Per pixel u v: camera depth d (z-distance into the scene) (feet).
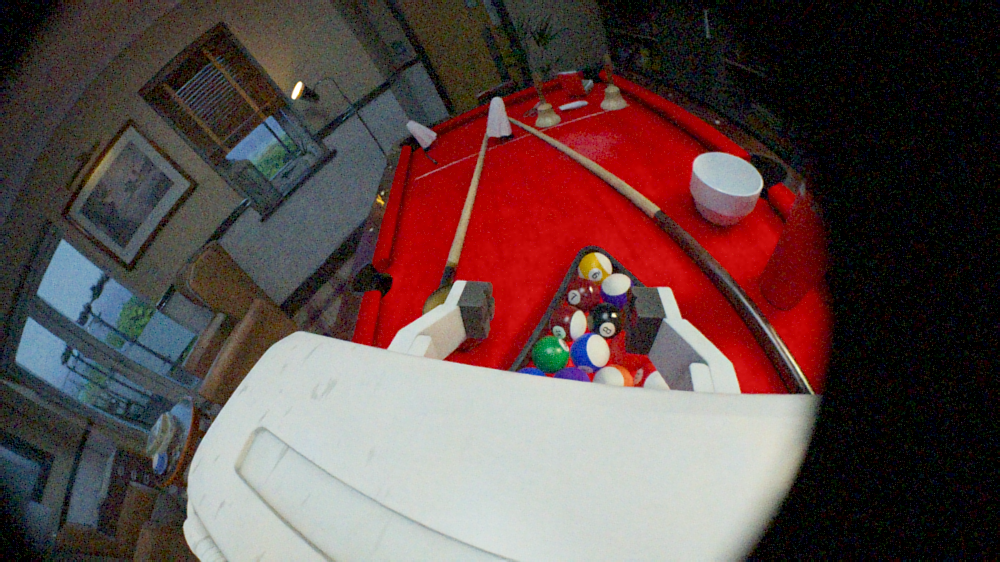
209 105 4.517
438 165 2.780
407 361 0.236
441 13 6.380
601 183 1.426
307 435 0.205
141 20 2.638
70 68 2.091
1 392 3.063
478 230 1.827
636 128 1.475
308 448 0.195
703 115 0.988
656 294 0.205
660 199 1.105
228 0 3.395
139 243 4.757
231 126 4.976
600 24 5.002
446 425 0.173
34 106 1.870
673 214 1.014
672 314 0.180
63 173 3.157
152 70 3.396
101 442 5.553
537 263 1.401
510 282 1.436
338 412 0.215
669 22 2.491
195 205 5.187
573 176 1.603
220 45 3.958
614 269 1.048
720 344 0.624
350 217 7.322
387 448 0.175
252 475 0.194
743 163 0.614
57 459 3.961
